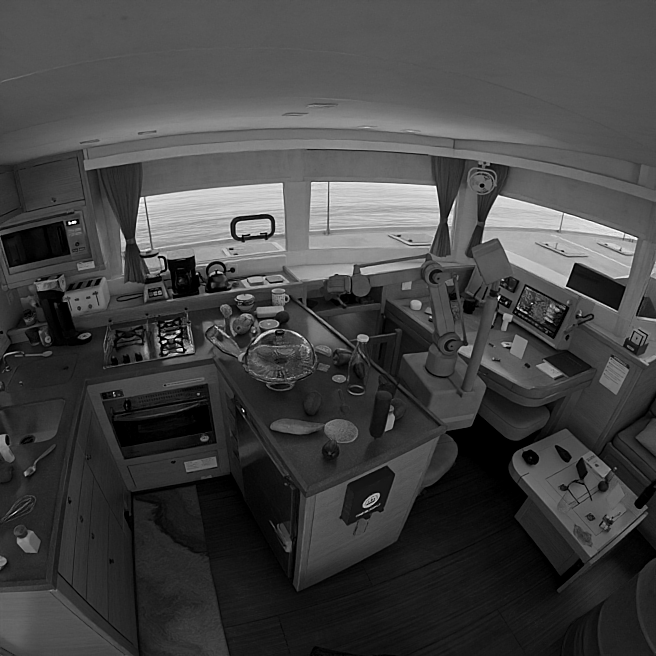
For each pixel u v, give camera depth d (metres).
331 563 1.544
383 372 1.607
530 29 0.235
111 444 1.938
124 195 2.115
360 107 1.047
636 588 0.842
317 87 0.743
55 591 0.878
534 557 1.589
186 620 1.536
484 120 1.015
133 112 0.900
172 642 1.438
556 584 1.420
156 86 0.626
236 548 1.888
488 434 2.095
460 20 0.263
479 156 1.819
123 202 2.144
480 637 1.303
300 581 1.515
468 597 1.492
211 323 2.133
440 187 2.404
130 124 1.129
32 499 1.102
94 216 1.836
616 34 0.173
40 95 0.504
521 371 1.798
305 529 1.250
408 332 2.417
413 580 1.629
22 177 1.613
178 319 2.136
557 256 3.166
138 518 2.059
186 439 2.009
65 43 0.303
